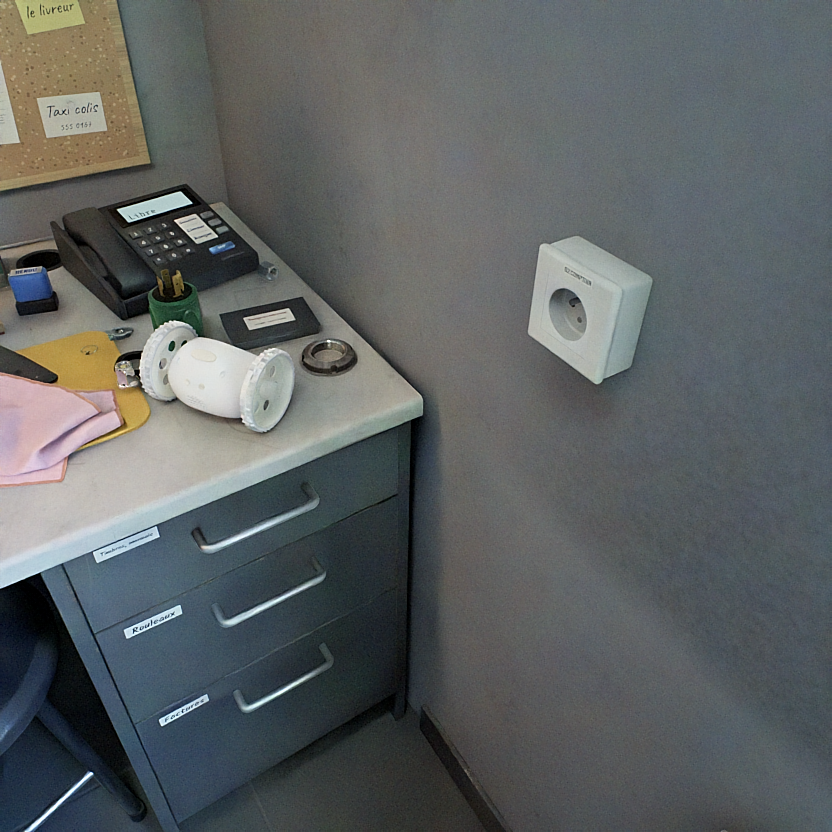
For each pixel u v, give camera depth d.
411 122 0.691
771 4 0.373
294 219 1.024
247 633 0.900
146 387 0.757
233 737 1.009
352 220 0.868
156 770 0.948
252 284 1.006
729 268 0.445
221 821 1.152
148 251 0.973
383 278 0.848
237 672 0.932
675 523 0.561
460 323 0.735
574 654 0.757
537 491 0.715
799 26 0.365
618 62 0.466
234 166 1.169
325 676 1.061
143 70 1.072
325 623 0.990
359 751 1.244
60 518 0.665
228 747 1.016
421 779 1.210
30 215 1.092
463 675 1.043
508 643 0.882
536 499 0.721
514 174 0.588
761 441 0.467
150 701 0.865
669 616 0.604
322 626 0.987
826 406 0.420
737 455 0.488
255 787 1.194
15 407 0.764
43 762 1.218
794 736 0.527
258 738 1.048
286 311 0.925
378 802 1.180
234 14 0.968
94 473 0.711
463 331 0.735
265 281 1.014
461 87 0.610
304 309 0.930
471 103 0.606
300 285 1.007
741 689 0.559
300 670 1.014
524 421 0.694
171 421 0.775
